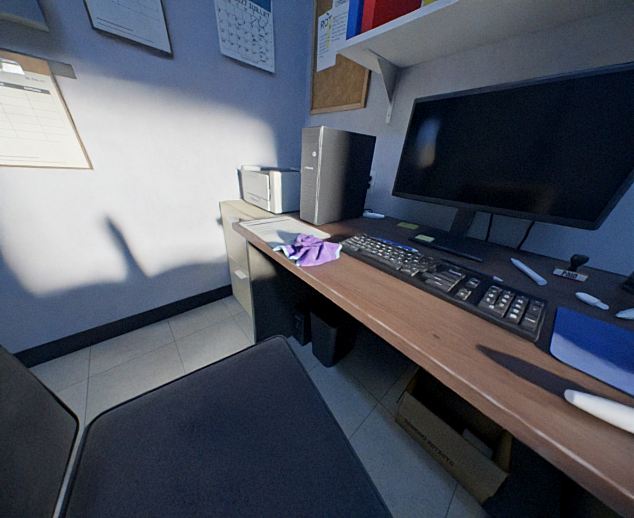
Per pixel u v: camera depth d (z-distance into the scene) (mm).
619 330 385
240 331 1250
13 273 879
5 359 321
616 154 460
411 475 754
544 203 544
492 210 617
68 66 785
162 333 1211
